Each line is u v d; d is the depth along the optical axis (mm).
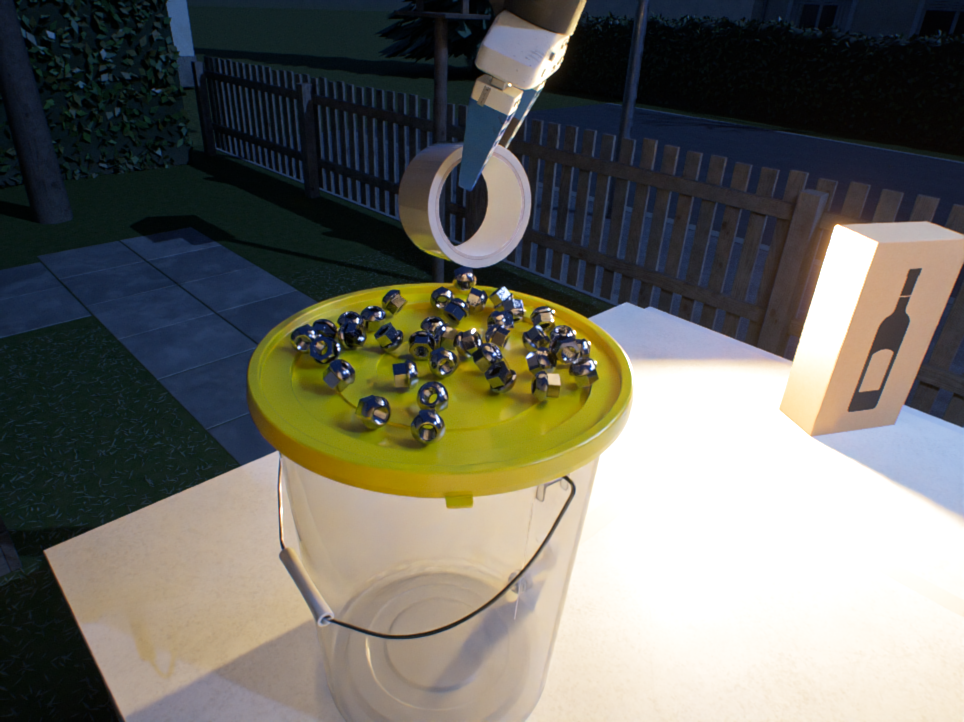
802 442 1134
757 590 837
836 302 1065
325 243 4522
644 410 1203
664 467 1054
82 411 2614
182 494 946
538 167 3788
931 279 1042
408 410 499
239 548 860
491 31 413
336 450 430
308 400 508
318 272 4045
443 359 530
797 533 933
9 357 2963
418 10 3334
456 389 532
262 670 706
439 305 650
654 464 1061
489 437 476
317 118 5273
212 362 3014
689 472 1046
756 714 686
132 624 749
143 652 718
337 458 424
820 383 1115
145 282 3780
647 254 3431
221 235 4574
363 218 5069
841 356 1072
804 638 774
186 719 654
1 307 3410
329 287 3846
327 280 3939
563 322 640
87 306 3475
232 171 6204
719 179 3023
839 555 898
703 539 914
